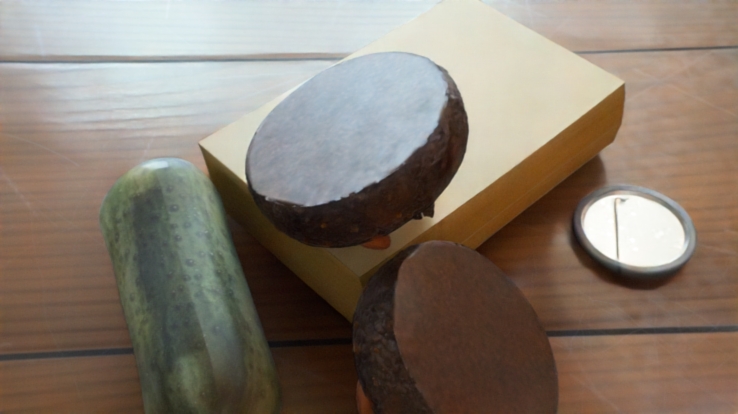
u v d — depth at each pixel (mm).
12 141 460
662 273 408
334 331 391
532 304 403
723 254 424
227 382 315
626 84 498
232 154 395
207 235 357
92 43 510
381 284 326
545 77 432
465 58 442
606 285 411
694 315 401
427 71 346
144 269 350
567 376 380
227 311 333
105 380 374
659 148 467
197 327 327
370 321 318
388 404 312
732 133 475
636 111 485
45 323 391
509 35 454
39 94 482
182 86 489
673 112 485
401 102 339
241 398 315
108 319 393
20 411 365
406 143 321
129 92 485
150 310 339
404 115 333
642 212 435
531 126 408
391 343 310
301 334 390
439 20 463
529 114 413
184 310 332
